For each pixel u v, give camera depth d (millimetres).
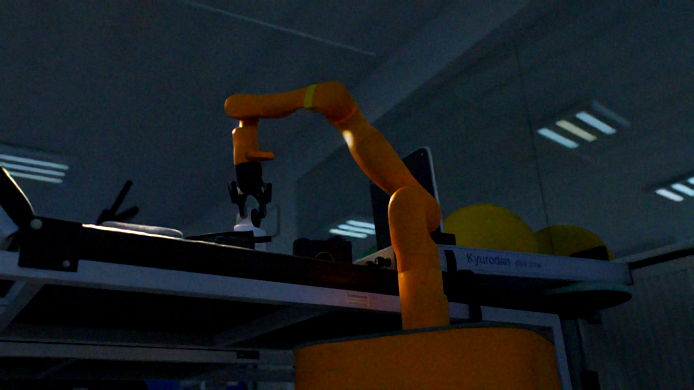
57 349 1888
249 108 1683
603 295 1961
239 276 1223
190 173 5650
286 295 1265
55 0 3393
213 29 3690
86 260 1057
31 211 1043
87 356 1931
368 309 1379
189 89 4306
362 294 1380
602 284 1950
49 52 3835
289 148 5130
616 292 1954
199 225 6690
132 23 3606
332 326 1809
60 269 1022
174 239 1175
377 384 1000
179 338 1775
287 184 5047
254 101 1679
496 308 1626
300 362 1105
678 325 2193
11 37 3680
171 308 1470
